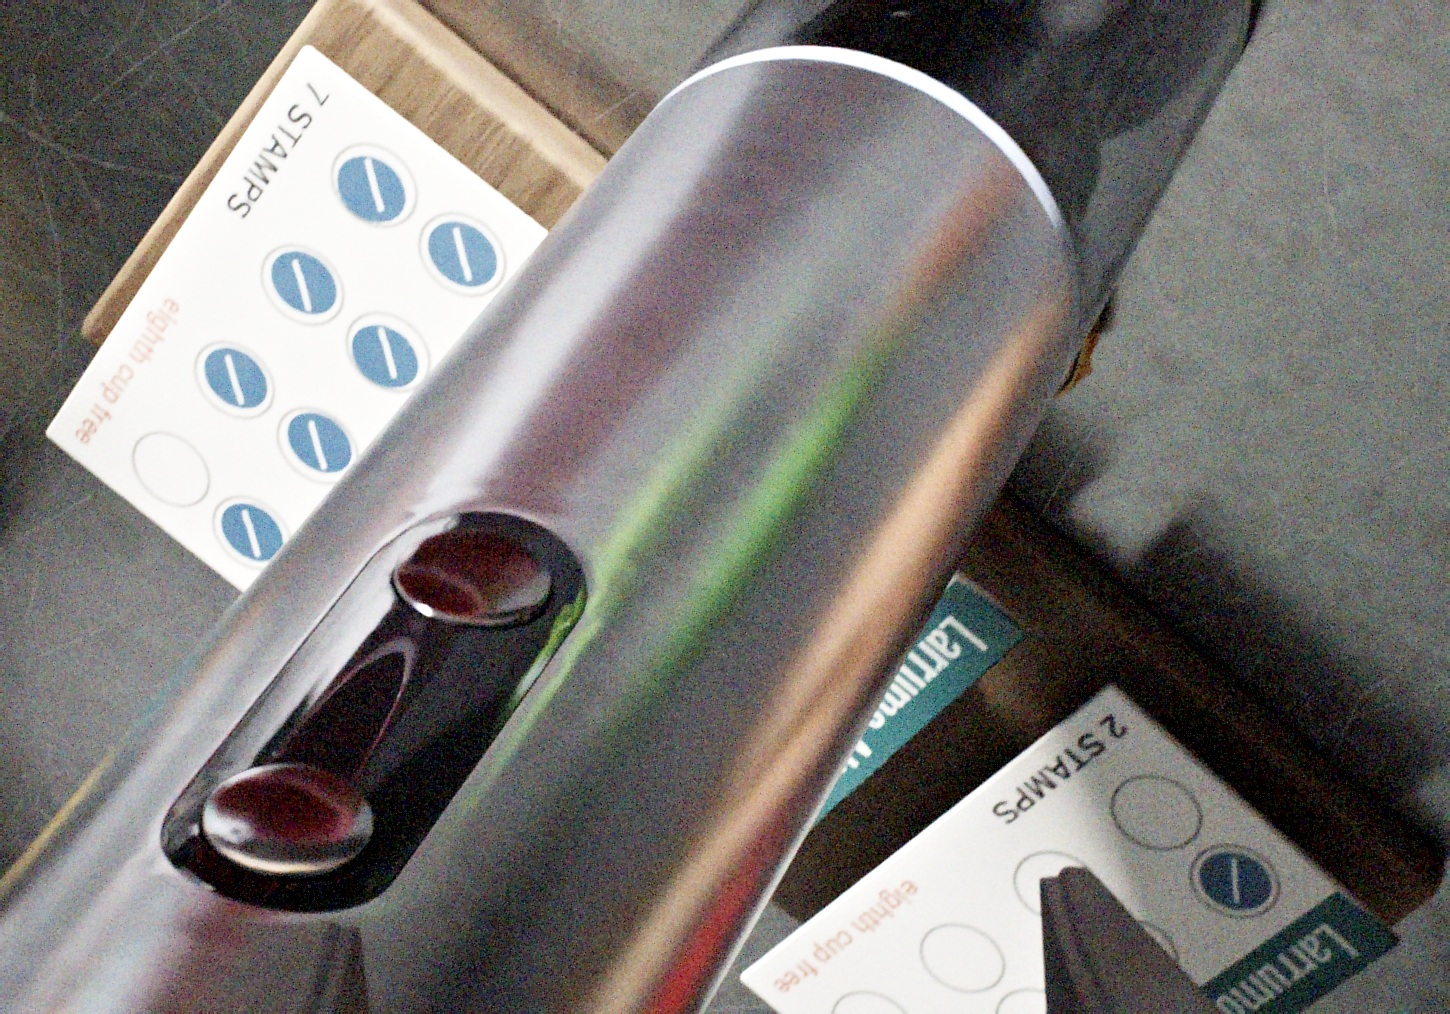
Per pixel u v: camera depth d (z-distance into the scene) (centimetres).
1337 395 46.2
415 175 47.0
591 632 28.4
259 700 27.2
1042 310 35.7
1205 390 47.0
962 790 50.8
